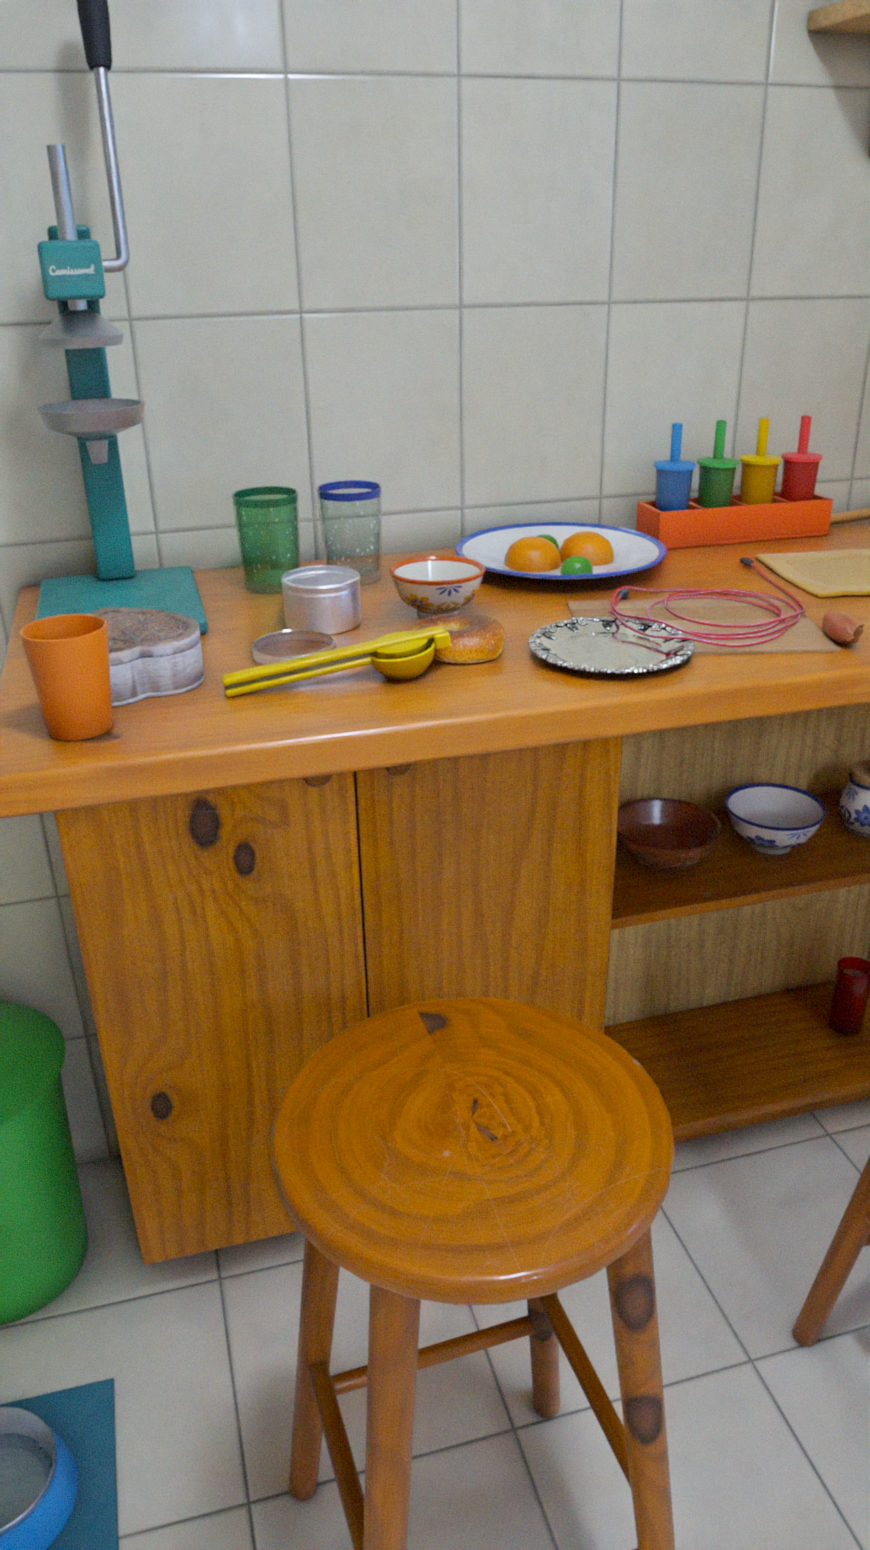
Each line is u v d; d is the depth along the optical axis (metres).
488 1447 1.341
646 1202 0.823
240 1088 1.421
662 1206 1.676
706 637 1.130
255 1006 1.373
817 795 1.831
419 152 1.280
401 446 1.421
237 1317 1.512
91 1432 1.359
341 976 1.389
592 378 1.451
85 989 1.634
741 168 1.387
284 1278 1.569
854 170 1.426
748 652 1.099
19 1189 1.421
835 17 1.279
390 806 1.304
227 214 1.254
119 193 1.117
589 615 1.207
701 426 1.521
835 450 1.592
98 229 1.225
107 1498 1.285
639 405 1.484
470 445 1.445
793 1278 1.553
